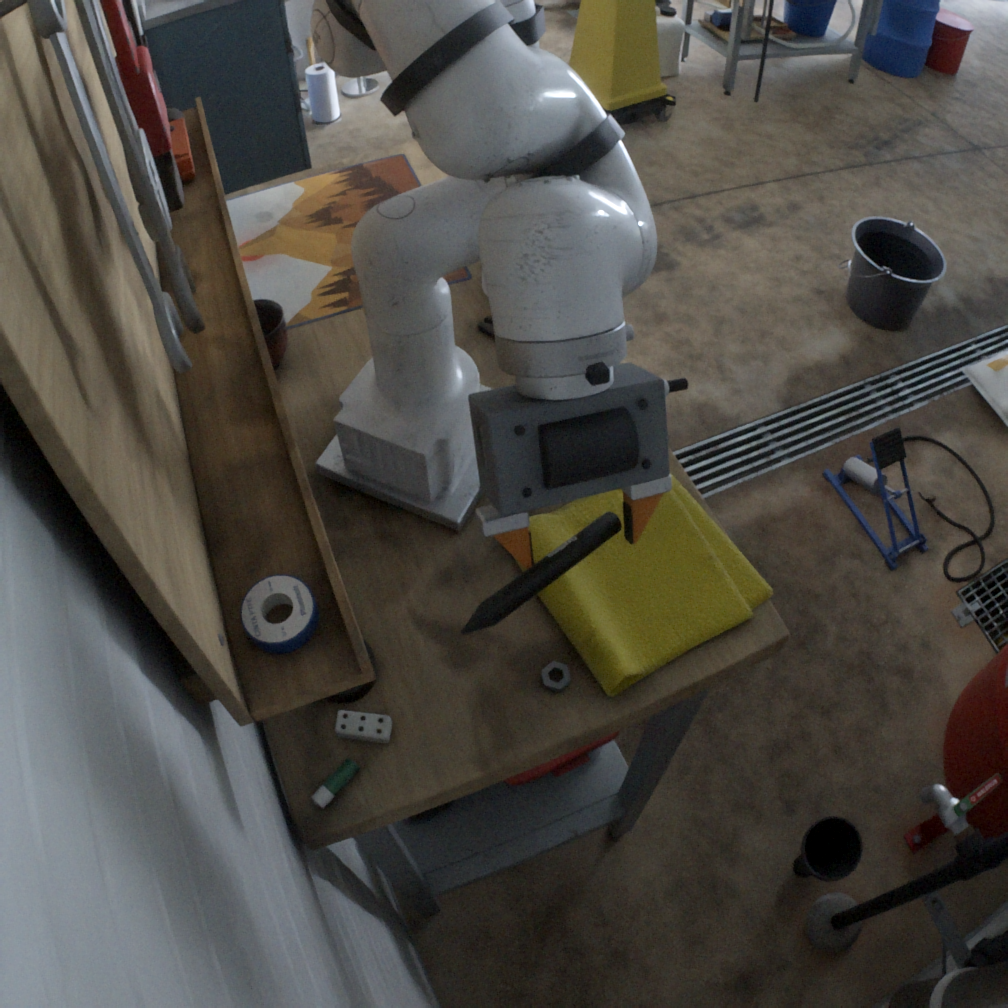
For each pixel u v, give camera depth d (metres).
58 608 0.301
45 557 0.301
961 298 2.346
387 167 1.222
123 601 0.404
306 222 1.138
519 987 1.259
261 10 1.951
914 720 1.529
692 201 2.620
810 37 3.176
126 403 0.434
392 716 0.699
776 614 0.750
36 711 0.238
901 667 1.605
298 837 0.671
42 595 0.283
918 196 2.711
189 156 0.868
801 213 2.595
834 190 2.698
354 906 0.816
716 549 0.788
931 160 2.896
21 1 0.210
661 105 2.908
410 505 0.817
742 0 2.707
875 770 1.472
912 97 3.276
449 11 0.406
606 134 0.461
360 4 0.429
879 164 2.839
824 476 1.914
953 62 3.461
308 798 0.653
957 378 2.125
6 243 0.260
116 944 0.217
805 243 2.489
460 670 0.725
